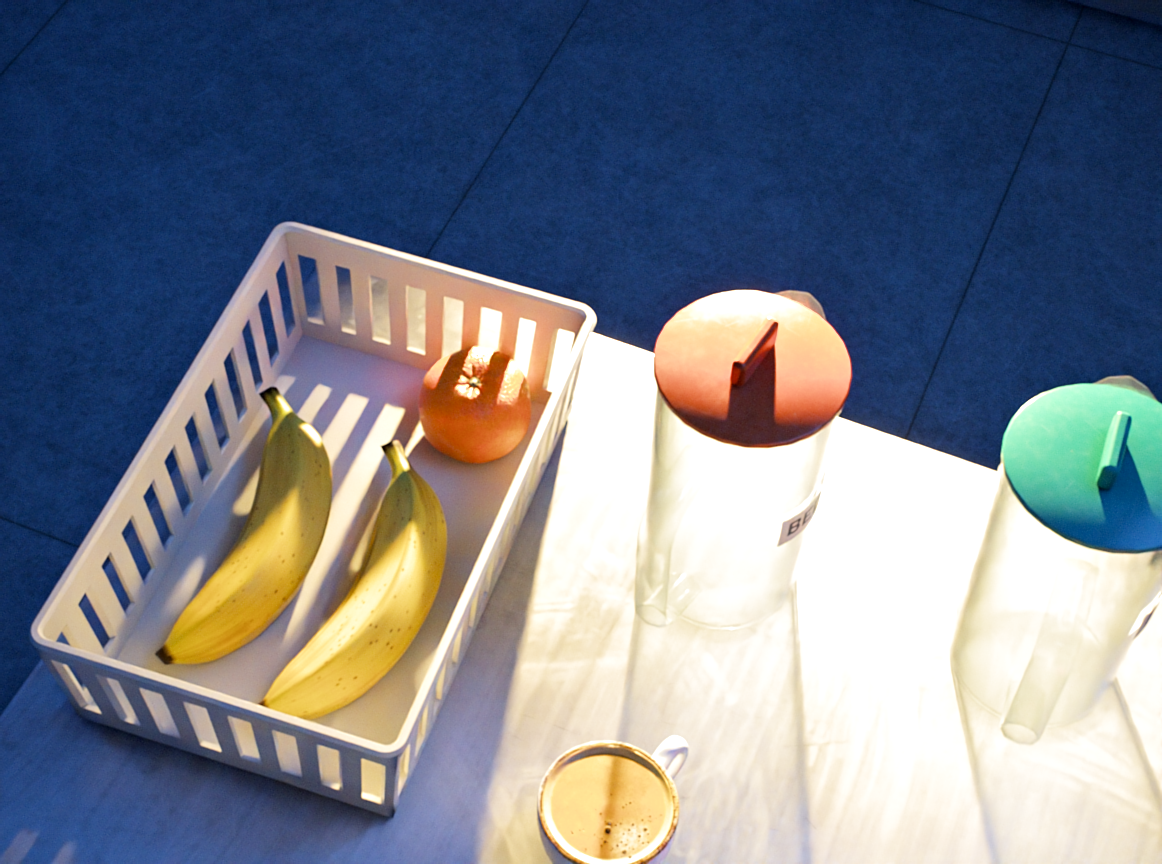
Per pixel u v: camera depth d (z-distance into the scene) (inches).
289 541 39.63
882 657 40.28
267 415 43.25
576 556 41.48
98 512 82.46
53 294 89.58
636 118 98.07
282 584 39.32
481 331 45.16
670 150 96.80
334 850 37.26
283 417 41.73
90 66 98.63
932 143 97.74
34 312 88.89
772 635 40.49
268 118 97.01
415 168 95.37
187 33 100.41
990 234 94.12
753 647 40.29
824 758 38.82
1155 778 38.89
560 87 99.21
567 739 38.84
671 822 35.90
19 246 91.24
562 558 41.44
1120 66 101.52
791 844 37.69
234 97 97.79
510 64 100.08
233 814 37.63
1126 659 40.50
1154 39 102.81
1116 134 98.51
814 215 94.48
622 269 91.91
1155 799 38.62
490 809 37.87
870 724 39.32
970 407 87.66
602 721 39.12
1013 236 94.09
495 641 40.14
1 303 89.13
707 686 39.69
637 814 36.02
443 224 93.20
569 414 43.79
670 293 91.12
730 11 103.15
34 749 38.33
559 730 38.96
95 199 93.23
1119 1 103.46
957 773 38.75
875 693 39.76
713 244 93.10
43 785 37.88
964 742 39.17
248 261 91.28
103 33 100.11
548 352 42.55
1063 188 96.14
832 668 40.07
